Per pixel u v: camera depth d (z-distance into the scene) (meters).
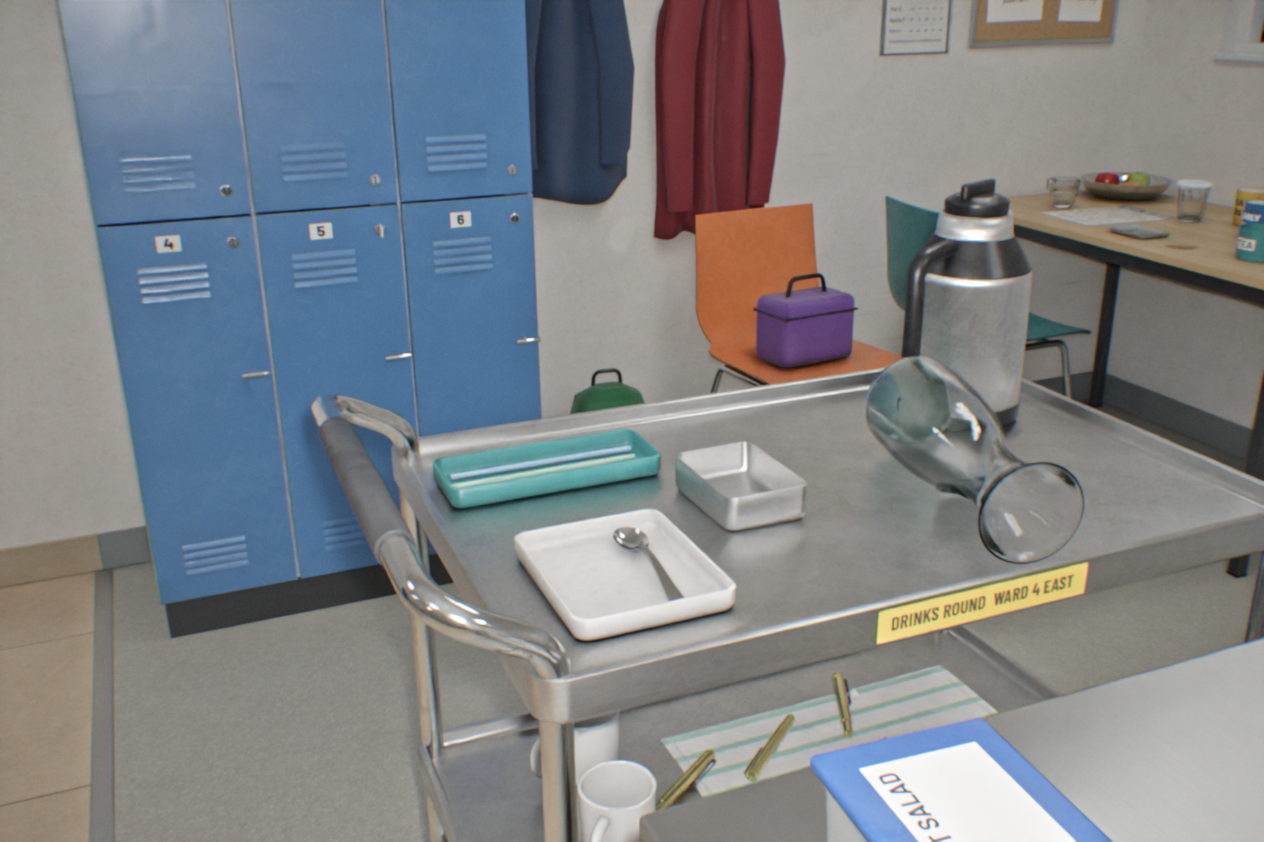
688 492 1.116
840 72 3.361
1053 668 2.529
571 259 3.225
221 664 2.574
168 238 2.376
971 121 3.586
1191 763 0.772
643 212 3.263
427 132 2.509
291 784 2.186
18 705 2.435
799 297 3.016
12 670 2.560
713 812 0.731
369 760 2.251
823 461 1.209
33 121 2.624
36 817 2.106
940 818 0.622
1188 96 3.606
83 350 2.816
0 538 2.879
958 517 1.081
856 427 1.300
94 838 2.049
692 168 3.192
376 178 2.495
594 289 3.280
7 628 2.728
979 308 1.235
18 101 2.600
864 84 3.403
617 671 0.817
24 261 2.706
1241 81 3.427
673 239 3.325
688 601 0.903
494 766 1.325
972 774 0.656
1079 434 1.274
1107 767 0.769
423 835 2.052
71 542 2.940
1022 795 0.639
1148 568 0.998
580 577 0.972
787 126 3.350
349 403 1.165
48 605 2.827
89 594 2.877
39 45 2.582
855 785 0.649
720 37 3.129
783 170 3.390
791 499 1.064
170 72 2.283
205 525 2.594
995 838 0.607
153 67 2.269
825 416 1.334
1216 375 3.660
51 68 2.605
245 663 2.577
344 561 2.749
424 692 1.306
